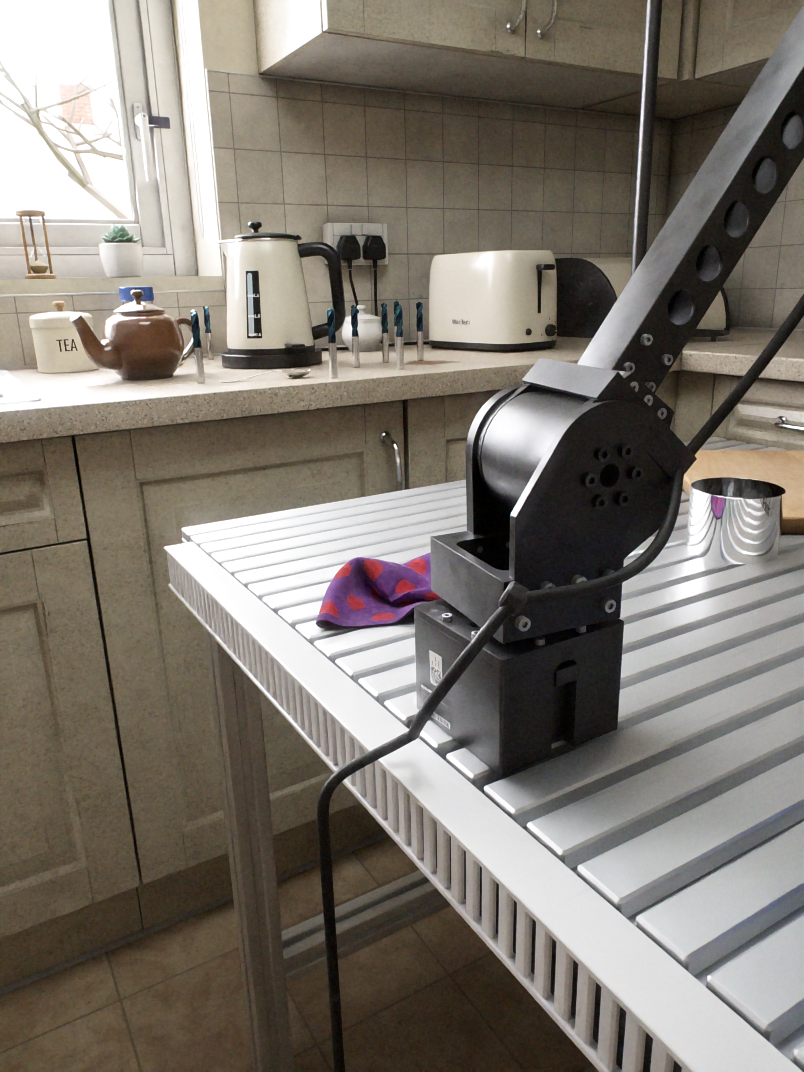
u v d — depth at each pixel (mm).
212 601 681
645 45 966
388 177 1759
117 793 1180
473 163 1857
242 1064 1111
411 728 408
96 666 1116
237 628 630
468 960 1272
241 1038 1150
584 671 420
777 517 694
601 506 390
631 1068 287
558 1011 322
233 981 1245
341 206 1721
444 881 391
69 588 1070
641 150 998
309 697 517
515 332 1534
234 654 649
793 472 945
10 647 1052
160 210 1711
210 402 1064
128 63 1612
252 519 877
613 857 348
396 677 514
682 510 867
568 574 398
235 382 1169
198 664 1196
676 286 407
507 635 393
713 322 1951
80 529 1058
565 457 378
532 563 387
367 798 457
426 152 1790
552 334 1575
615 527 402
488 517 459
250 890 957
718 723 452
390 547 770
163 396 1033
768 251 1960
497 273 1514
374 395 1188
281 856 1445
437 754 434
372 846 1538
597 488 391
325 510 908
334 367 1182
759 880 333
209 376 1261
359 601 623
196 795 1255
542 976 328
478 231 1910
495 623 372
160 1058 1123
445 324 1648
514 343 1539
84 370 1396
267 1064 1041
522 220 1966
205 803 1265
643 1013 277
